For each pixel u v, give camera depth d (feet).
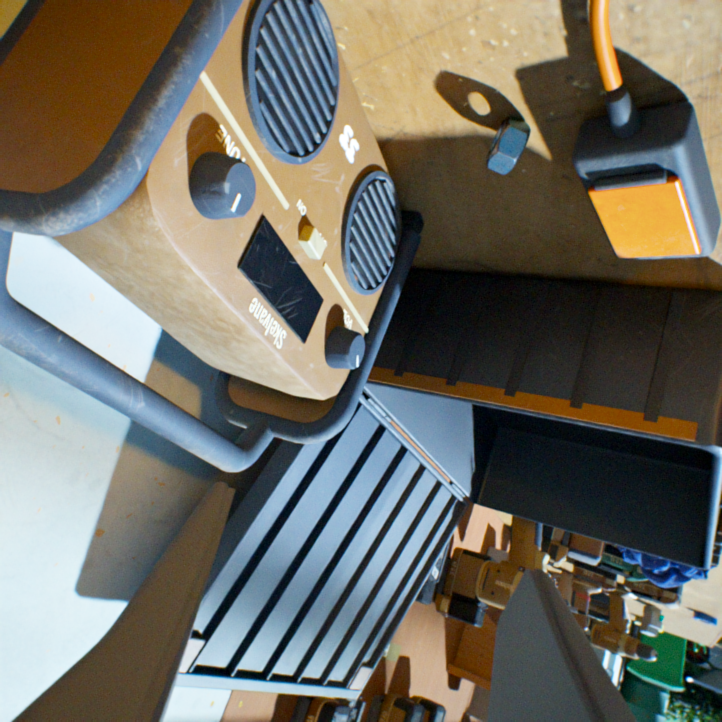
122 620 0.197
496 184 1.567
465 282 1.936
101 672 0.180
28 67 1.025
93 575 1.811
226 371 1.602
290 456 1.914
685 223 1.276
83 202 0.831
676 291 1.645
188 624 0.205
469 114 1.392
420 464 2.616
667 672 22.037
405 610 2.981
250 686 2.186
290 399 1.660
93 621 1.839
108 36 0.987
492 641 5.018
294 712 2.932
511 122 1.318
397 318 1.983
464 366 1.803
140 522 1.930
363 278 1.562
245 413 1.676
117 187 0.841
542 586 0.286
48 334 1.005
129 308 1.761
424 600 3.464
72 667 0.180
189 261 1.022
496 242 1.789
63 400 1.633
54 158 0.890
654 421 1.515
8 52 1.064
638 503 2.773
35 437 1.583
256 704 2.660
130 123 0.854
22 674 1.668
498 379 1.739
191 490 2.098
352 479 2.227
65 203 0.830
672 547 2.644
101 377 1.113
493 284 1.890
